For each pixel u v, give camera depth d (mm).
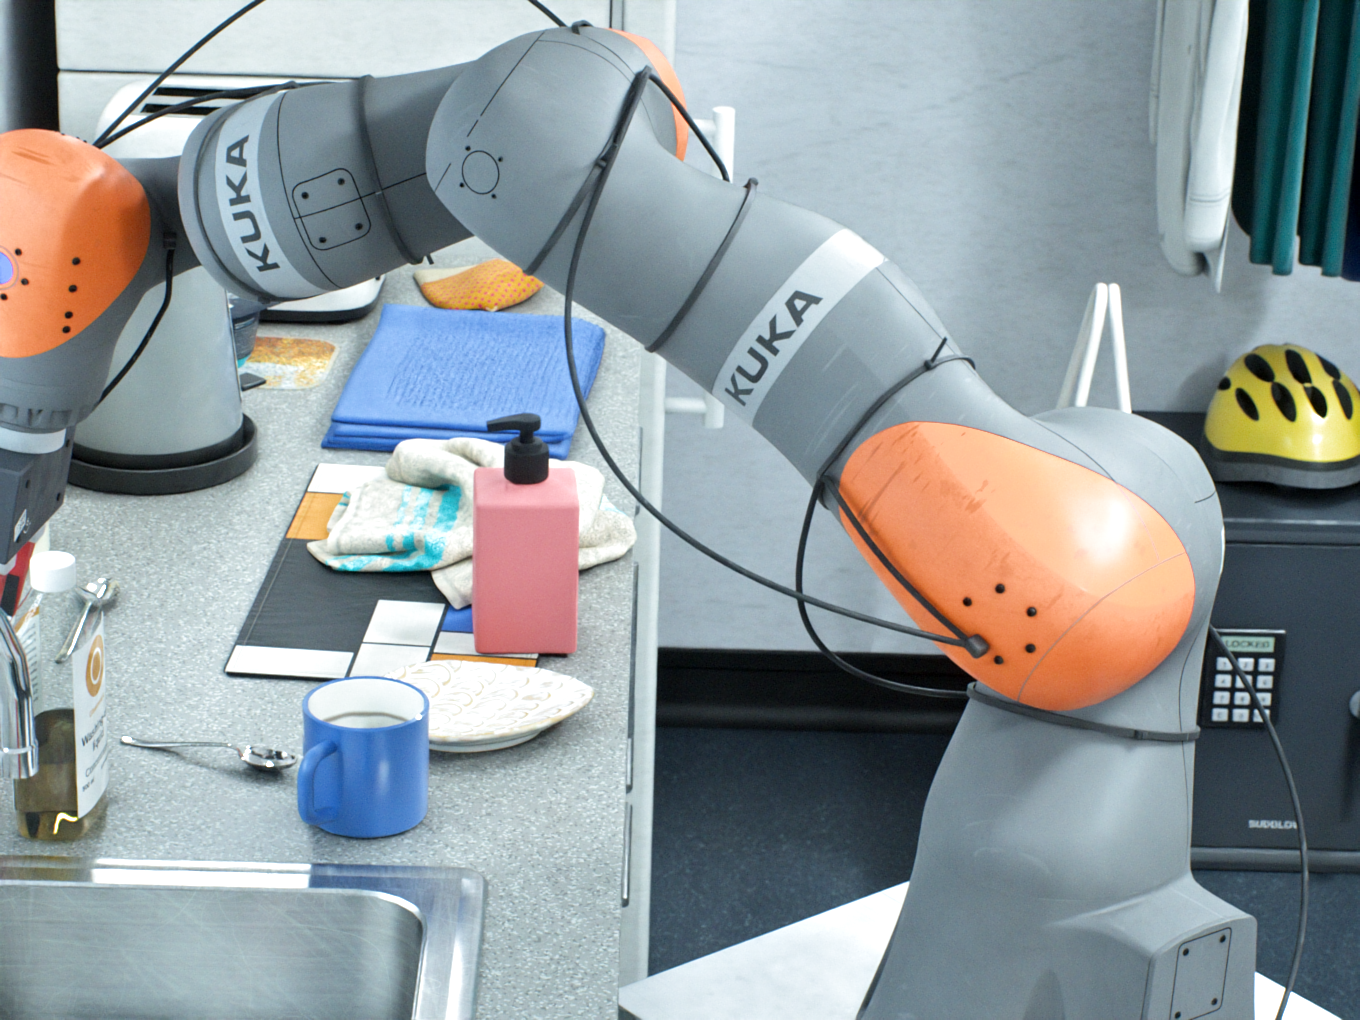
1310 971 4366
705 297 2358
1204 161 4069
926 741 4882
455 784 2749
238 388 3276
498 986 2487
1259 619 4451
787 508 4809
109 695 2868
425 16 3741
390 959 2602
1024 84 4588
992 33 4563
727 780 4767
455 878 2614
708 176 2380
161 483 3218
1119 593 2273
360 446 3327
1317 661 4472
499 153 2343
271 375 3484
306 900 2597
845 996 2583
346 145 2469
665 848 4597
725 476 4792
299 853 2647
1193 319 4706
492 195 2349
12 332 2595
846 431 2339
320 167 2463
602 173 2337
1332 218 4118
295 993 2620
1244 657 4459
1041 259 4676
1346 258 4260
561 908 2585
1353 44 4043
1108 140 4615
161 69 3764
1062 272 4682
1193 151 4093
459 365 3469
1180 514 2322
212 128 2505
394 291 3705
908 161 4627
